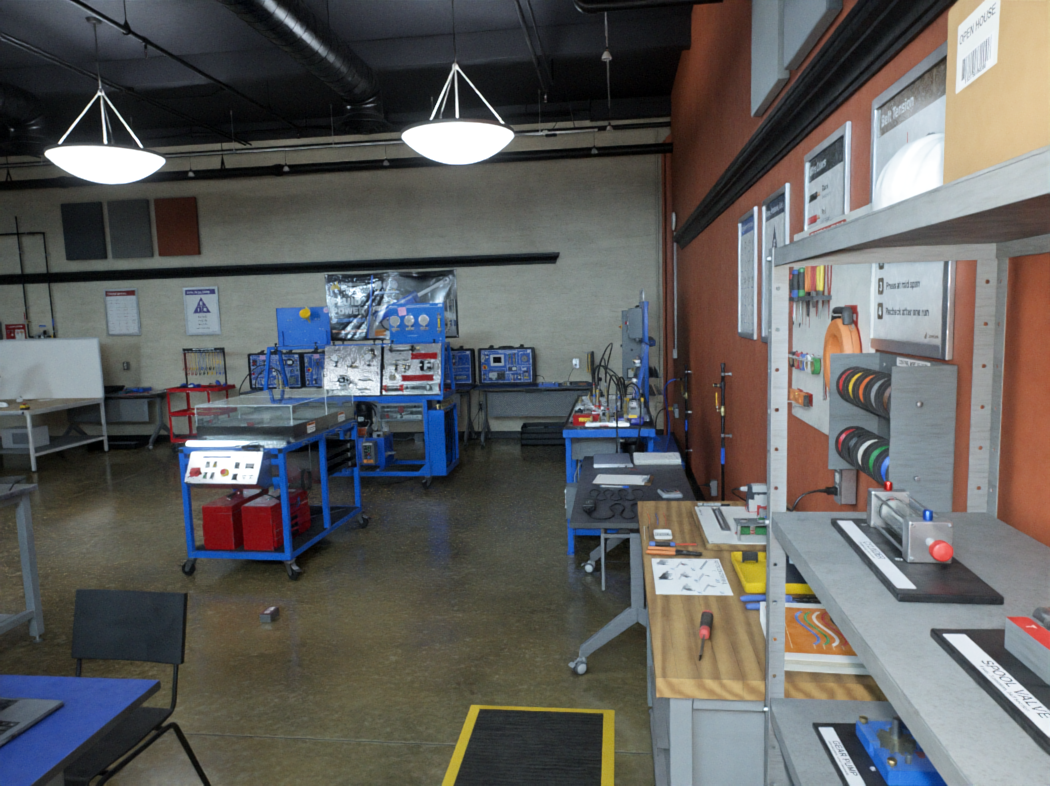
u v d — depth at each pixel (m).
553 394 9.891
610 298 9.649
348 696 3.341
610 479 4.135
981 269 1.337
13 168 10.433
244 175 9.668
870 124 2.045
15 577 5.066
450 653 3.733
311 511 5.887
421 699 3.296
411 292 9.955
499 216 9.695
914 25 1.701
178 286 10.347
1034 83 0.590
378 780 2.731
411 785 2.696
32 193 10.444
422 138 5.842
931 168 1.030
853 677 1.585
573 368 9.659
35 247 10.537
